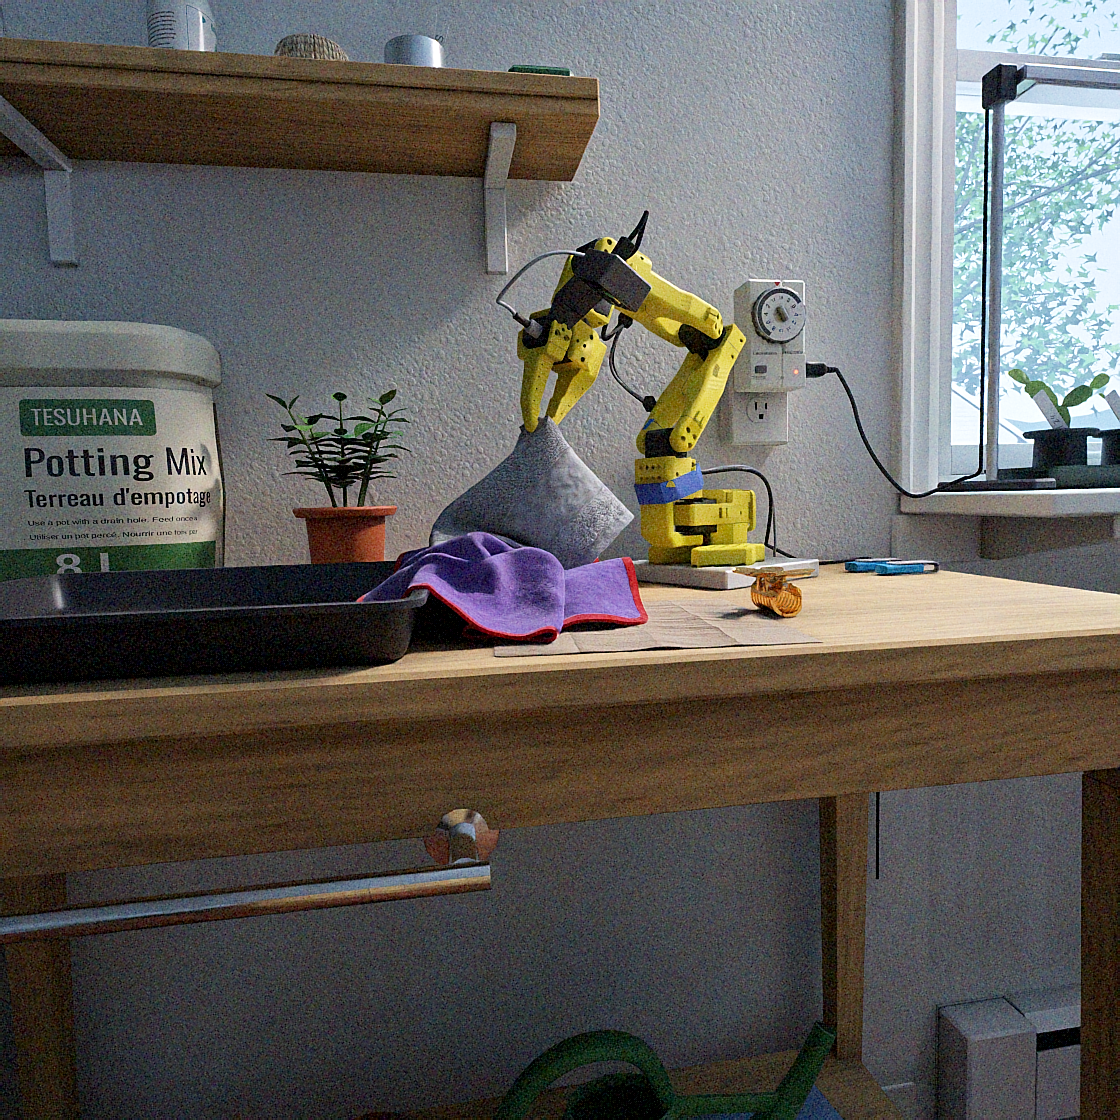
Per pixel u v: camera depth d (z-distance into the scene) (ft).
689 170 2.852
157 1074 2.765
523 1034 2.995
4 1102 2.682
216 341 2.615
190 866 2.730
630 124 2.801
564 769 1.387
